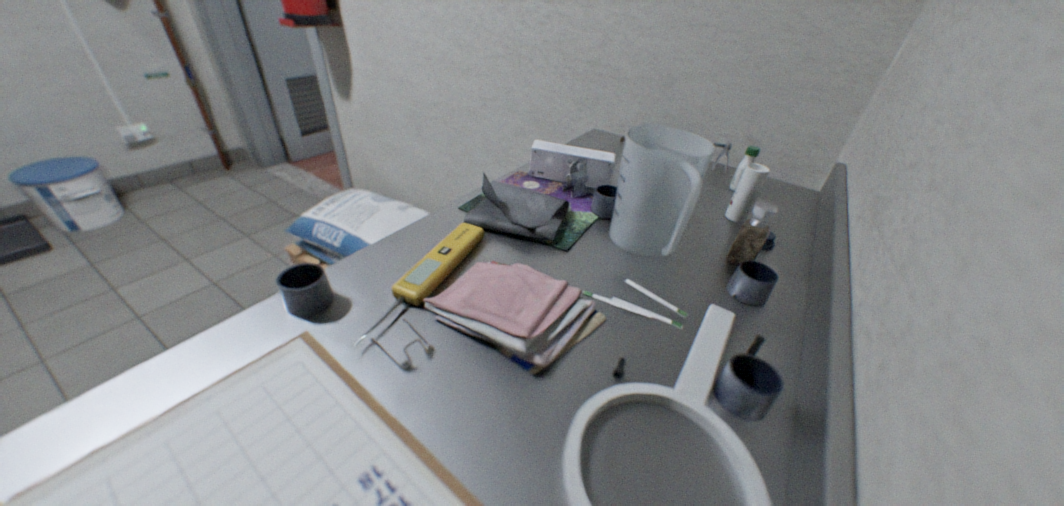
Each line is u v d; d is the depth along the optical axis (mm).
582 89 1045
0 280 1545
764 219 467
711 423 313
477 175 1421
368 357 352
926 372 223
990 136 269
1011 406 160
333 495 256
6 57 1656
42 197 1698
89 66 1856
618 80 980
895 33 677
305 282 407
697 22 831
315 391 315
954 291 231
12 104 1714
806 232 602
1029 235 193
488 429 306
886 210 402
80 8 1768
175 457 267
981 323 198
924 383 220
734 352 391
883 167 478
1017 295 183
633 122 1008
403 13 1269
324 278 385
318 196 2260
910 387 231
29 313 1426
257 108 2319
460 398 326
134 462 262
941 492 175
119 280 1596
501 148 1298
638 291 456
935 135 364
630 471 289
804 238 587
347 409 304
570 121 1108
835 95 759
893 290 307
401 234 512
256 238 1895
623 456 297
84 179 1761
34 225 1773
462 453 290
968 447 172
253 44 2179
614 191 596
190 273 1662
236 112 2306
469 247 480
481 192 624
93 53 1851
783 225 614
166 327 1424
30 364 1263
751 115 854
